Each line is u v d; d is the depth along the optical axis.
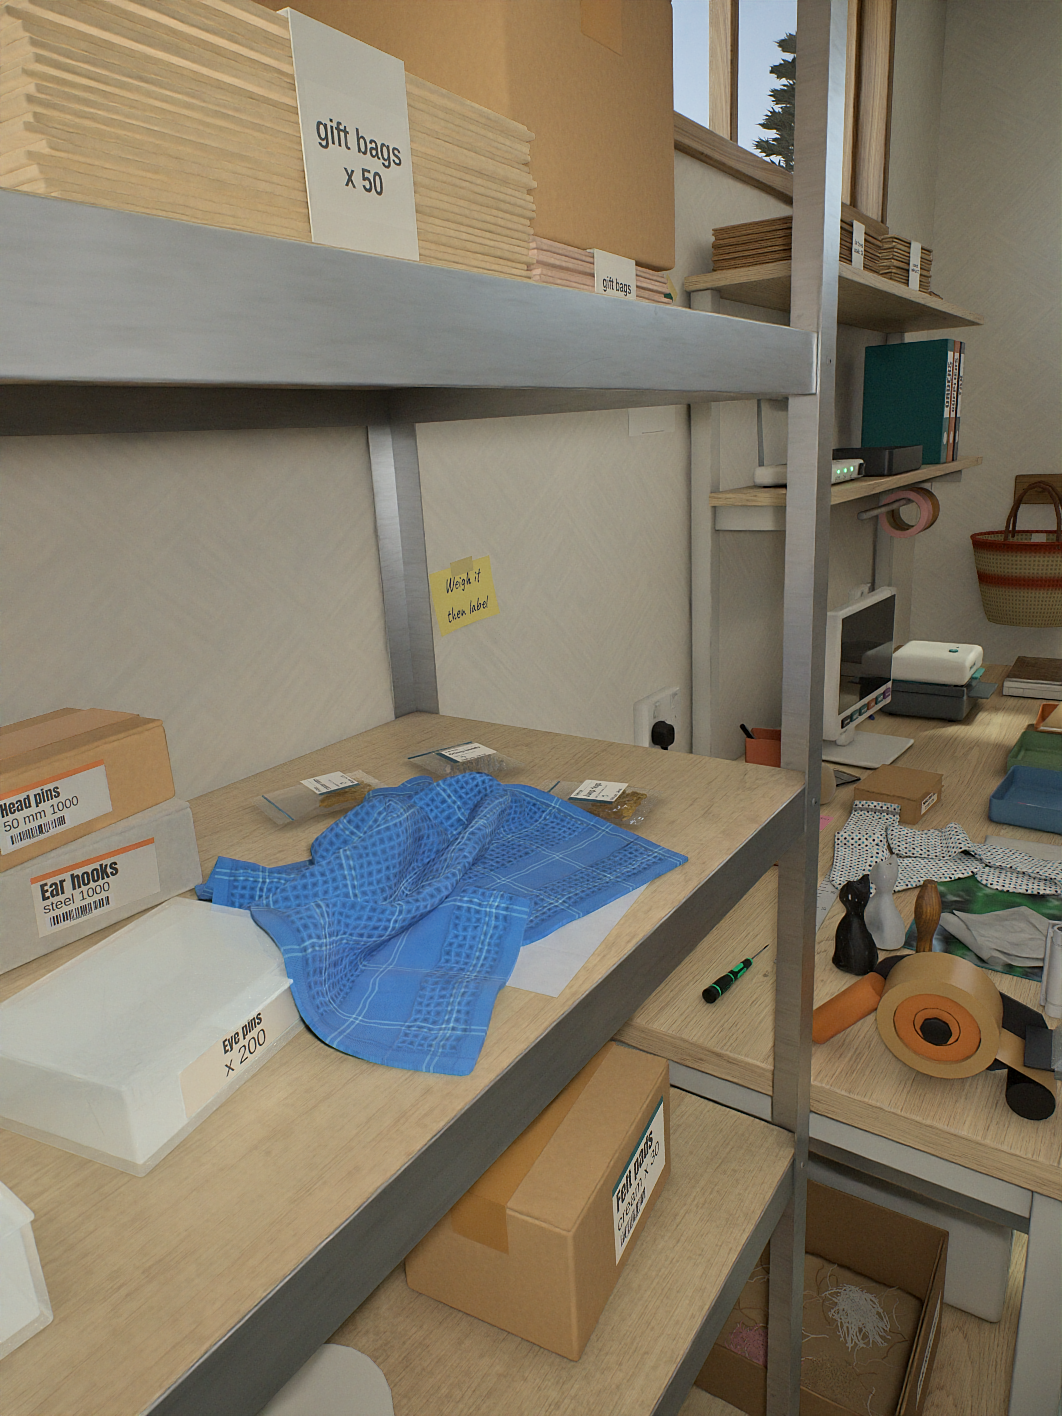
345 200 0.340
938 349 1.925
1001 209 2.474
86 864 0.562
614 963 0.511
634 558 1.395
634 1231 0.755
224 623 0.808
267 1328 0.323
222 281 0.261
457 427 1.030
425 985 0.484
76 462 0.685
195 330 0.256
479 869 0.623
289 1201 0.361
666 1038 1.003
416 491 0.939
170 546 0.757
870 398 2.028
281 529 0.847
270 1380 0.327
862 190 2.159
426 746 0.894
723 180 1.493
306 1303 0.337
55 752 0.550
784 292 1.487
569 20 0.538
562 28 0.534
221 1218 0.354
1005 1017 0.888
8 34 0.246
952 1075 0.875
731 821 0.686
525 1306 0.676
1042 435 2.552
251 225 0.311
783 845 0.721
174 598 0.765
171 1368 0.297
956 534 2.738
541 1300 0.666
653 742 1.452
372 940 0.501
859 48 2.091
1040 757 1.724
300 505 0.862
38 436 0.661
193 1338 0.307
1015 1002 0.879
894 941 1.122
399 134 0.361
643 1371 0.660
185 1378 0.295
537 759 0.841
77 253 0.227
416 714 1.001
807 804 0.751
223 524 0.796
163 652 0.762
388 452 0.939
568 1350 0.667
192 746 0.796
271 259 0.274
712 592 1.531
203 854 0.679
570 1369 0.665
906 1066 0.926
